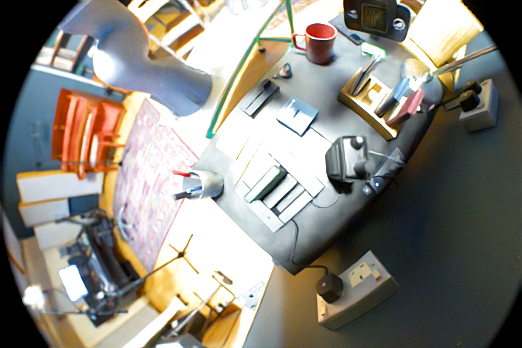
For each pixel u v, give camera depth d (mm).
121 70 172
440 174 185
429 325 59
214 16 1025
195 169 416
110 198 2004
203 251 1395
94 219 1107
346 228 332
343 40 258
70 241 1299
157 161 1422
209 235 1343
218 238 1320
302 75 309
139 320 1568
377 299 149
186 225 1409
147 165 1485
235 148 367
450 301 56
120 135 1664
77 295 711
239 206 393
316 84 304
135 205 1670
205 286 1483
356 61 264
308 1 752
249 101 328
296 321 263
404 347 63
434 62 174
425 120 236
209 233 1339
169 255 1579
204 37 464
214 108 493
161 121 572
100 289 1165
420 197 219
